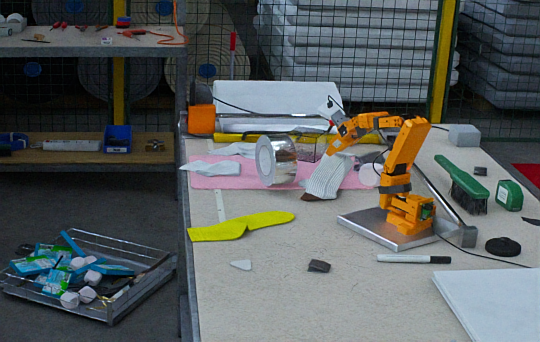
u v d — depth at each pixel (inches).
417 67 202.13
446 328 53.57
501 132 202.18
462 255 64.38
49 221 139.14
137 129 190.67
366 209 70.82
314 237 66.48
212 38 192.96
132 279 110.26
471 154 88.64
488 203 75.19
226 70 197.05
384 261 62.63
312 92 101.98
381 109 216.63
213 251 63.18
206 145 87.36
